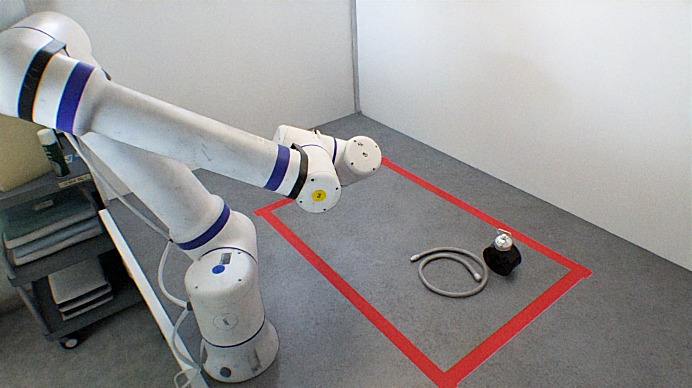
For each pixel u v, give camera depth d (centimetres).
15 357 220.6
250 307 106.0
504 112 170.4
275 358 118.1
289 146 106.2
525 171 172.7
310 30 208.1
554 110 153.7
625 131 137.4
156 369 211.8
